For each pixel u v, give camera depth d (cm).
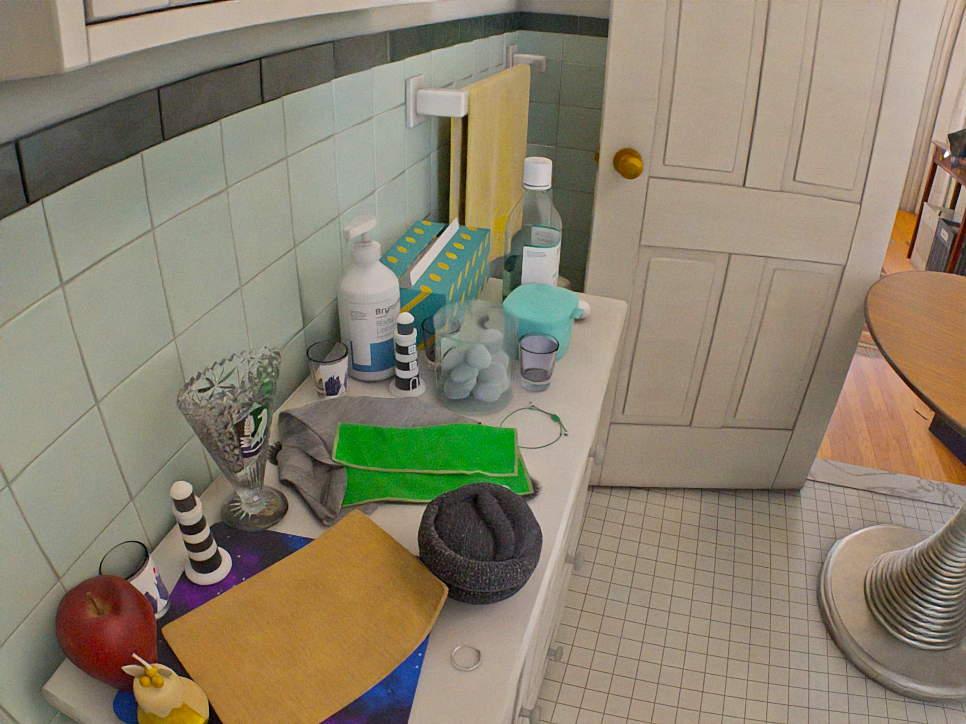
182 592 50.9
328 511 60.3
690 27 116.7
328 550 55.3
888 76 116.2
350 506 61.0
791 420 168.9
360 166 86.6
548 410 75.2
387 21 84.5
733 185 135.0
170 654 45.6
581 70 147.5
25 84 35.0
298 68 66.1
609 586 155.0
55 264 41.7
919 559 133.5
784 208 136.1
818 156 128.9
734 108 125.2
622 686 131.1
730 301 149.8
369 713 43.1
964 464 190.3
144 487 56.5
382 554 53.7
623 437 173.5
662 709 125.7
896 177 128.8
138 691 37.0
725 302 150.1
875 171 128.7
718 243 142.1
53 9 20.8
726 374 161.0
